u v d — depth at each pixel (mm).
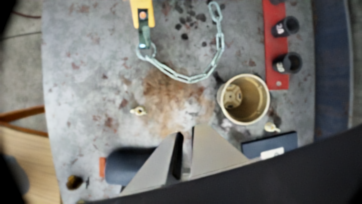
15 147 497
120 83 360
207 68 378
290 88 415
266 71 396
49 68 338
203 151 74
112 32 351
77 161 358
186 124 386
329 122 384
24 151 504
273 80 399
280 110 415
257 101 342
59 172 354
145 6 302
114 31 351
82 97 351
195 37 375
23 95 1125
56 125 347
